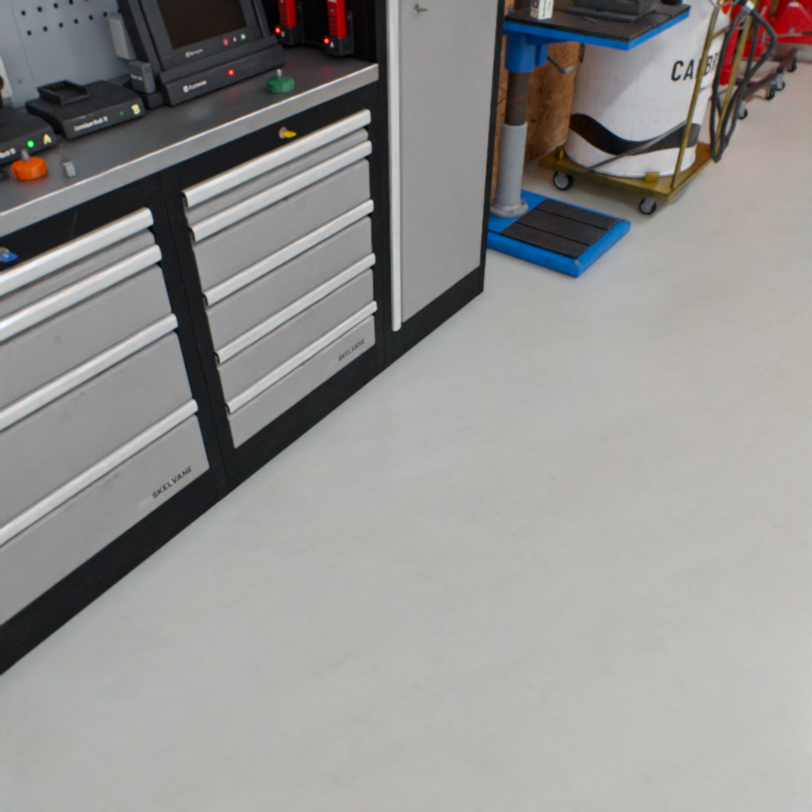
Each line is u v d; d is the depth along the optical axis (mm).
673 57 2938
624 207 3342
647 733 1533
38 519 1569
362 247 2093
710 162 3709
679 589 1799
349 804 1433
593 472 2098
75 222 1359
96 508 1674
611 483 2065
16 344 1361
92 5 1662
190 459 1863
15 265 1305
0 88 1502
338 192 1917
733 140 3922
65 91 1532
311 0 1859
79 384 1522
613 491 2043
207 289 1691
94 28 1686
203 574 1844
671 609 1757
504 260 2994
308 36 1924
